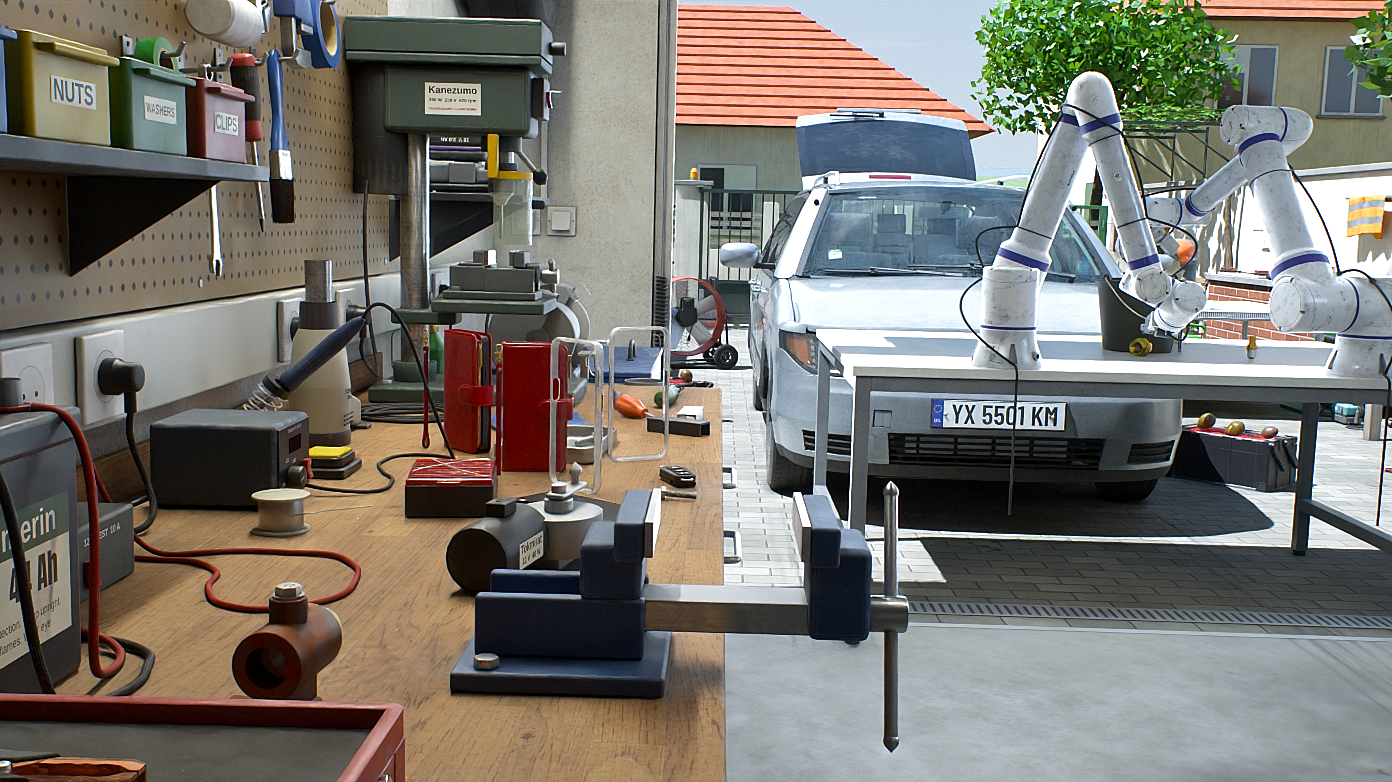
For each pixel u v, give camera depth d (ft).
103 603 3.409
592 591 2.902
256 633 2.472
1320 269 12.242
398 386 7.109
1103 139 12.201
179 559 3.806
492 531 3.528
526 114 7.055
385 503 4.656
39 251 3.947
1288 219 12.543
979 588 14.709
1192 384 12.263
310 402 5.676
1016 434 17.070
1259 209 12.805
